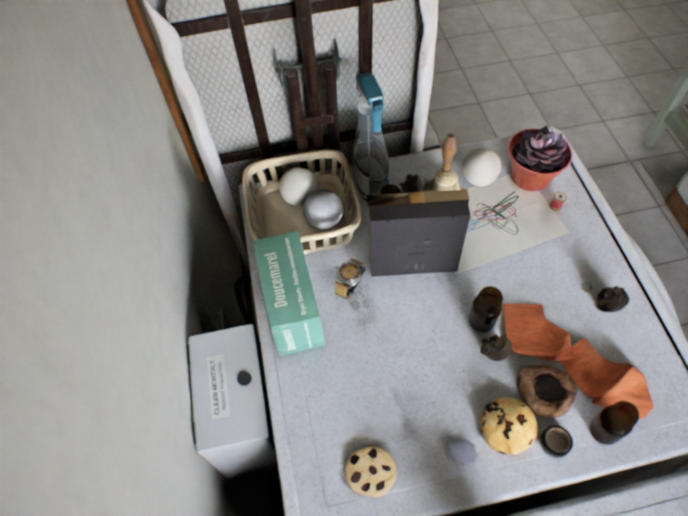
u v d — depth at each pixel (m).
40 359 0.454
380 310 0.967
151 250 0.870
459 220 0.865
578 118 2.509
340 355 0.926
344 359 0.922
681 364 0.885
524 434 0.815
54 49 0.620
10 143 0.475
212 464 0.951
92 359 0.560
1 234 0.432
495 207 1.071
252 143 1.126
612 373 0.880
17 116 0.498
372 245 0.915
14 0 0.535
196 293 1.152
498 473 0.813
